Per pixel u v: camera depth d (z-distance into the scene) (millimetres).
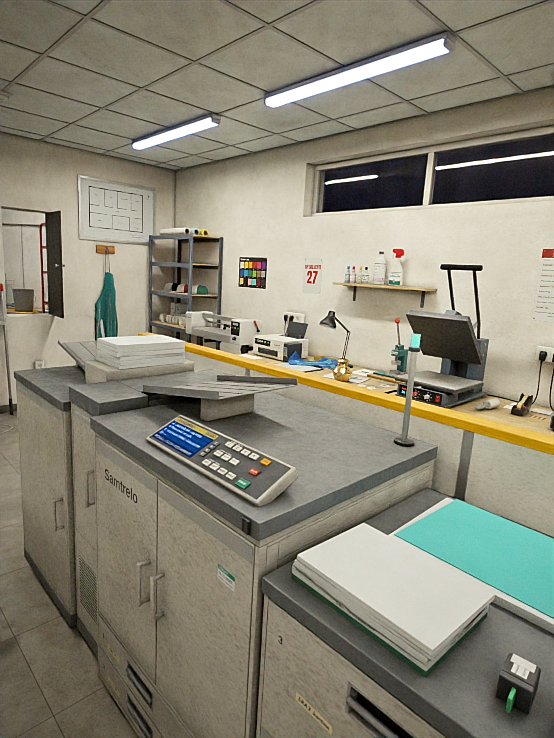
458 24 2058
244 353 4234
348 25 2116
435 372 3019
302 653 873
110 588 1502
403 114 3205
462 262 3092
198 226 5213
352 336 3803
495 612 867
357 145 3602
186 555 1132
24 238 7355
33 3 2080
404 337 3457
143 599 1290
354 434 1450
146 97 3155
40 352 4773
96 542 1555
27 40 2432
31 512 2134
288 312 4251
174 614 1204
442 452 1451
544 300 2756
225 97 3075
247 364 2098
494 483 1342
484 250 2982
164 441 1251
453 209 3103
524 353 2864
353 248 3717
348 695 796
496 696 688
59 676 1713
